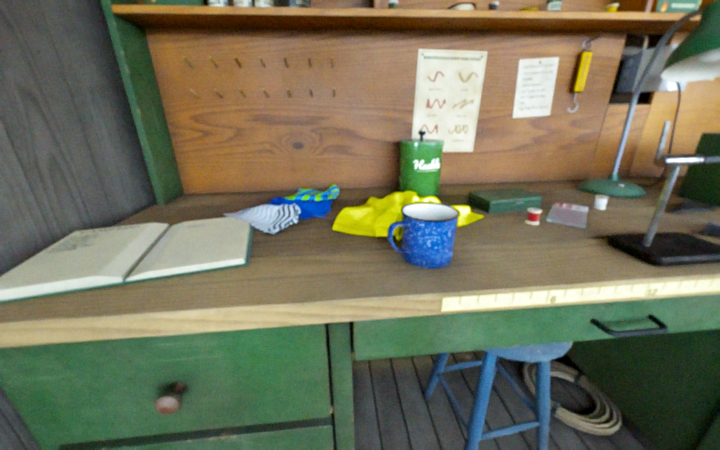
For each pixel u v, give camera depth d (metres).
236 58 0.714
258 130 0.814
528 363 1.138
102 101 0.675
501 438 0.913
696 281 0.404
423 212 0.483
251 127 0.809
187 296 0.374
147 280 0.409
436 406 1.015
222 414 0.438
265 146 0.831
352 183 0.894
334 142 0.845
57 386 0.391
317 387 0.437
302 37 0.744
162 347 0.385
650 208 0.677
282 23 0.690
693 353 0.709
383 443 0.904
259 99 0.786
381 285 0.391
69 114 0.589
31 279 0.385
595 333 0.451
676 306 0.447
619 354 0.899
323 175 0.877
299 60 0.762
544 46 0.805
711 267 0.422
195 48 0.731
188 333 0.381
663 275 0.404
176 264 0.428
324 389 0.440
